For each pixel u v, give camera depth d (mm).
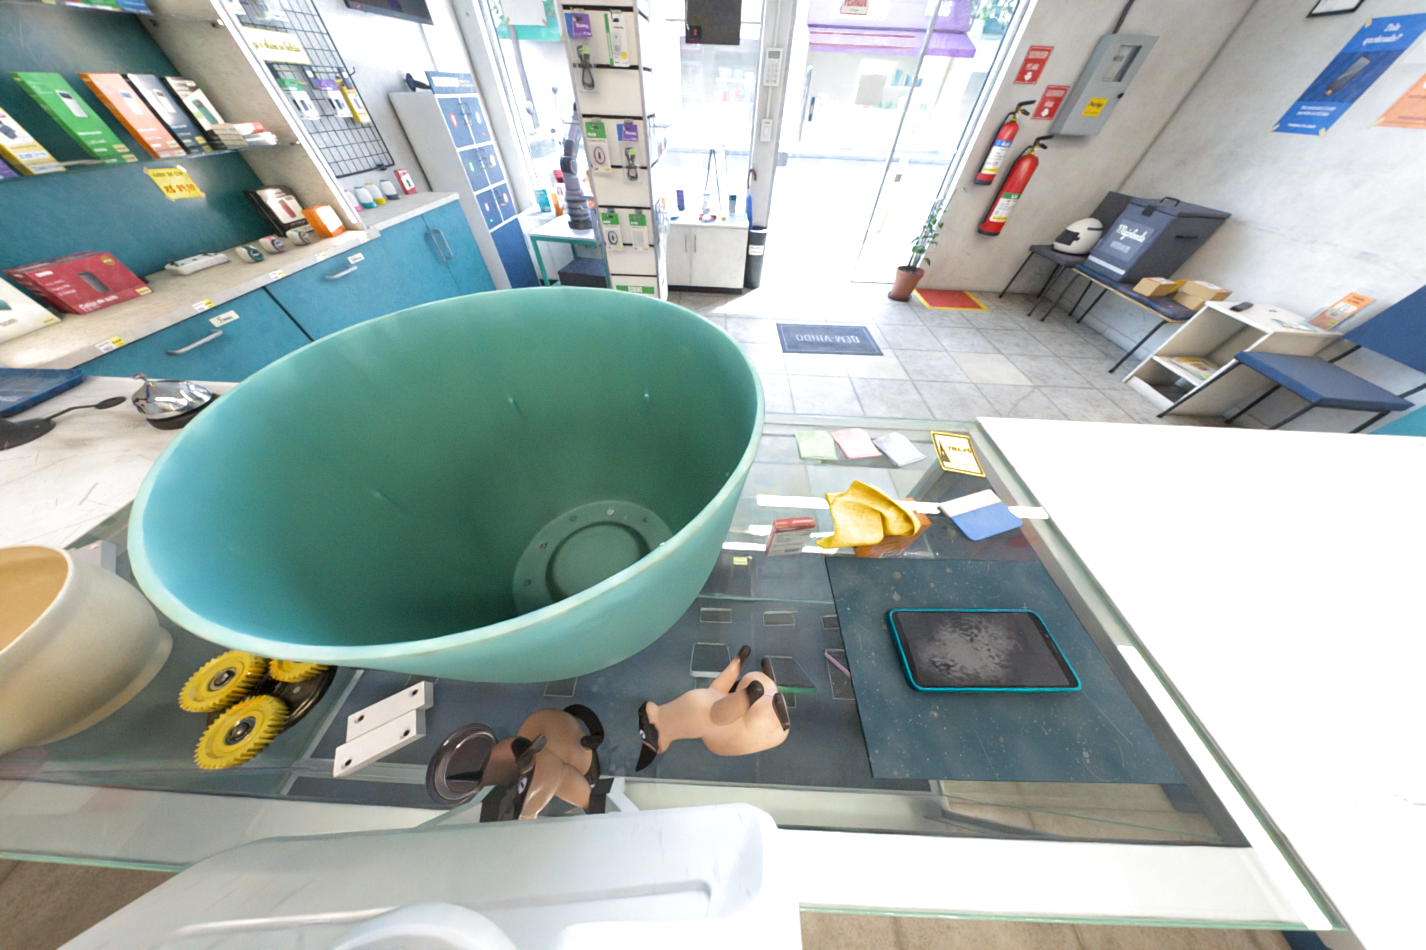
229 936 87
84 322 888
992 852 245
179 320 953
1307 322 1834
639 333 304
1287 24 1989
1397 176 1638
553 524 405
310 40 1508
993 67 2499
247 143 1146
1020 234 3113
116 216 1037
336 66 1615
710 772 605
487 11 2396
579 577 352
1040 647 319
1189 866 242
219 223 1255
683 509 388
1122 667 336
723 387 263
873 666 315
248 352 1108
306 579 178
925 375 2414
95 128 941
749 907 83
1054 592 367
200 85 1164
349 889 98
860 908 227
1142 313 2647
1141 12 2172
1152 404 2250
